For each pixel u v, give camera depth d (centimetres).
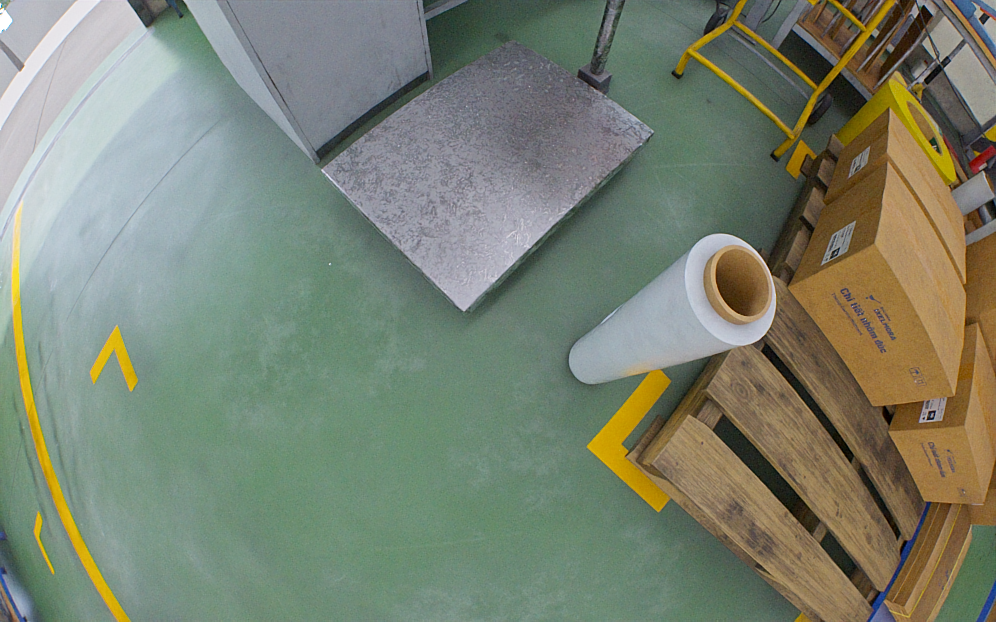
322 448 68.9
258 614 57.9
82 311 73.4
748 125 92.3
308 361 73.0
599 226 81.5
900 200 42.2
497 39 96.6
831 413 57.4
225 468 66.5
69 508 56.4
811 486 53.8
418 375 73.0
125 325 73.1
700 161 87.4
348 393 71.8
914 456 49.5
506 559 64.7
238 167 84.6
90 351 70.5
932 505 51.2
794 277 63.0
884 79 71.8
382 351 73.9
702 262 27.4
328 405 71.0
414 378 72.9
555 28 99.0
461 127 74.3
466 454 69.7
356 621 59.7
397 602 61.5
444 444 70.0
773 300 26.8
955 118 120.7
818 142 93.7
